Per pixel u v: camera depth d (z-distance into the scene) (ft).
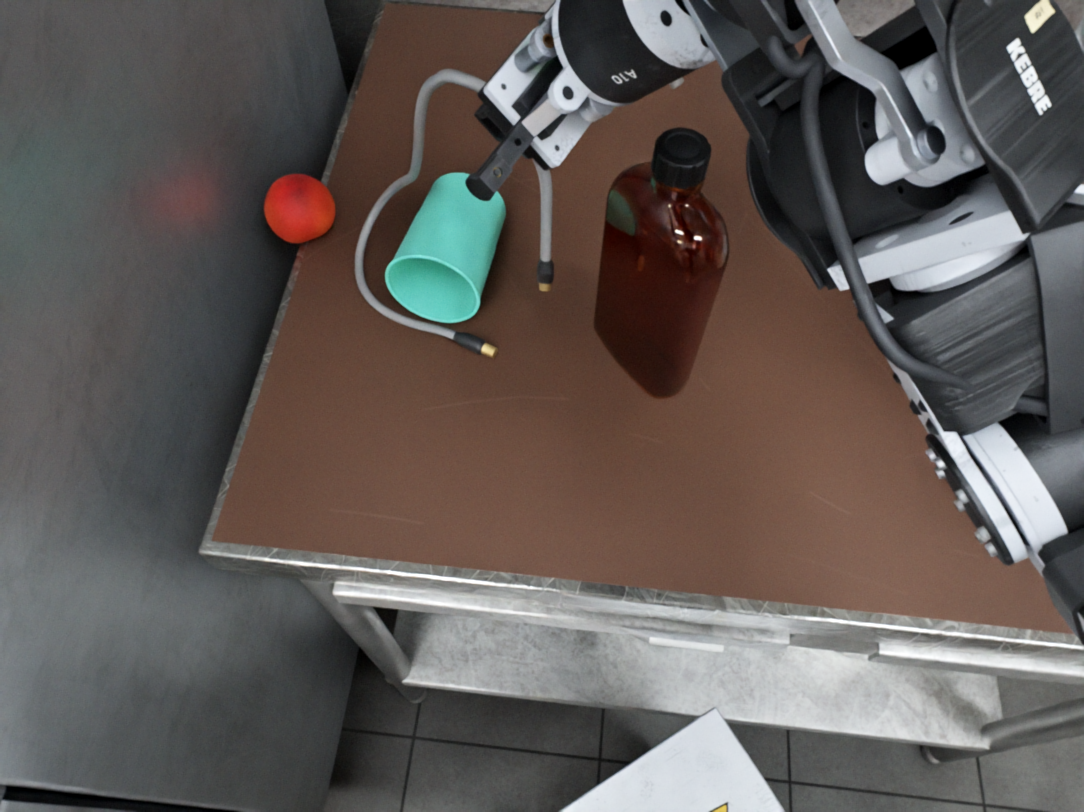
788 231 0.995
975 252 0.835
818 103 0.857
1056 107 0.788
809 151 0.860
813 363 2.050
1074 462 0.905
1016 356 0.862
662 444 1.934
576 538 1.817
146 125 1.706
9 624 1.433
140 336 1.763
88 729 1.712
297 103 2.520
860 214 0.912
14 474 1.408
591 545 1.809
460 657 3.761
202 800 2.324
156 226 1.784
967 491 0.946
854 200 0.895
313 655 3.253
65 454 1.544
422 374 2.026
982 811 4.048
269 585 2.688
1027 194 0.755
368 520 1.834
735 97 0.962
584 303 2.137
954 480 0.991
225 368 2.197
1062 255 0.806
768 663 3.758
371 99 2.517
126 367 1.721
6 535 1.403
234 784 2.553
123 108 1.620
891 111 0.773
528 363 2.044
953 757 3.903
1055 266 0.810
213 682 2.320
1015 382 0.874
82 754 1.699
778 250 2.231
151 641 1.942
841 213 0.868
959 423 0.903
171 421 1.934
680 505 1.858
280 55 2.356
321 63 2.693
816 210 0.940
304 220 2.128
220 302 2.129
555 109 1.083
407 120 2.472
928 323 0.854
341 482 1.880
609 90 1.083
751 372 2.036
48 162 1.417
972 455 1.073
